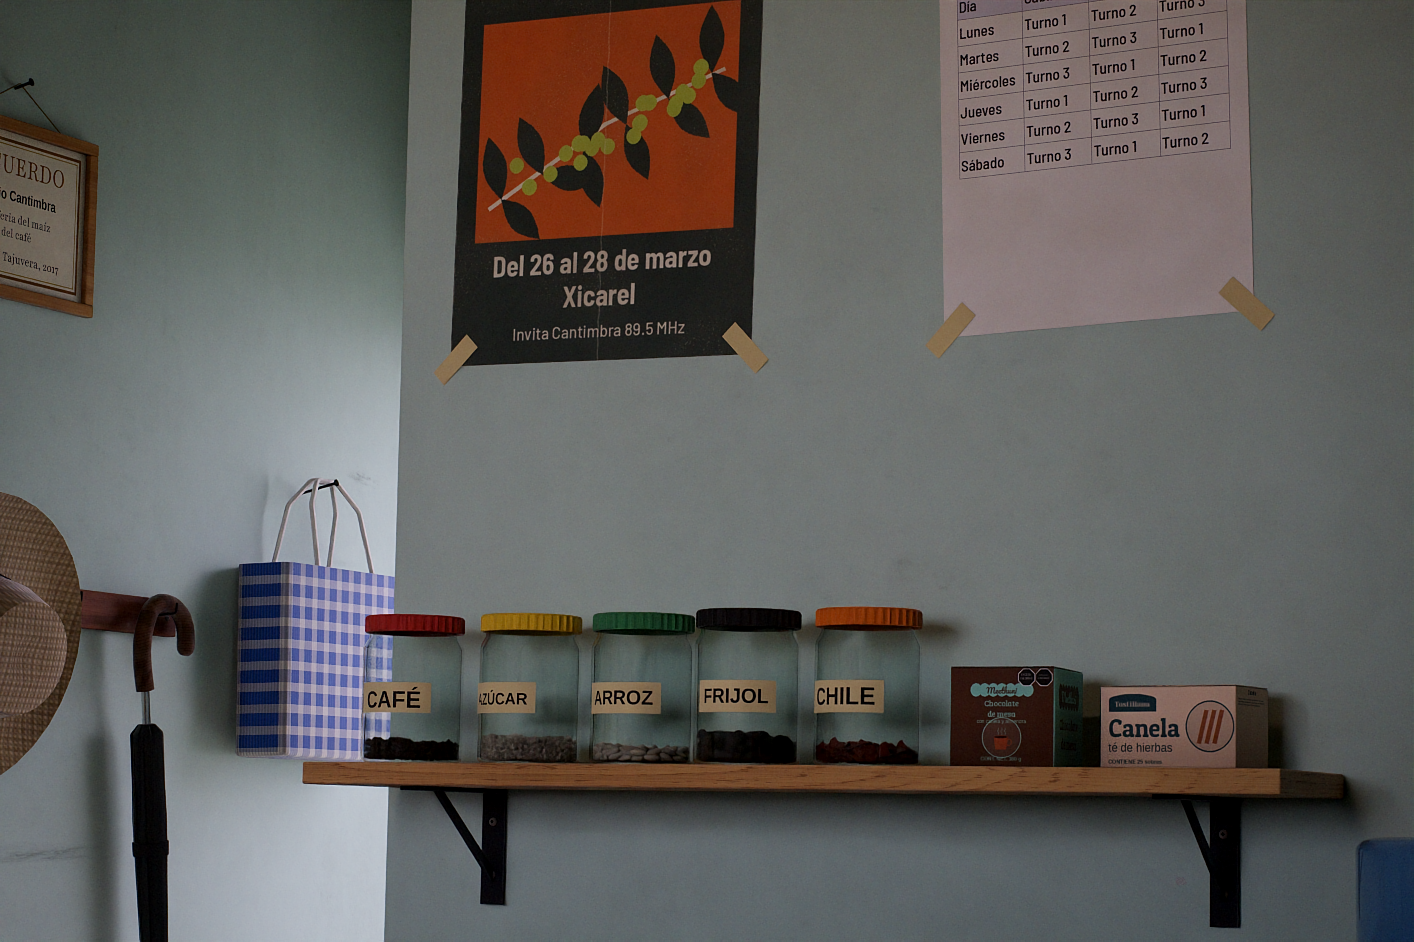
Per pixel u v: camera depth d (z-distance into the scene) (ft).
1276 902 8.428
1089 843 8.691
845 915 9.008
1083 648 8.761
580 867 9.427
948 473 9.008
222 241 14.619
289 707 14.385
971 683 8.435
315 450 15.223
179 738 14.197
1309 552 8.490
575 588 9.539
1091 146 8.909
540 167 9.757
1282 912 8.417
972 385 9.003
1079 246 8.893
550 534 9.601
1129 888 8.623
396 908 9.712
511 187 9.798
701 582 9.341
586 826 9.432
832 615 8.682
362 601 14.956
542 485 9.633
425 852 9.685
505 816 9.551
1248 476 8.593
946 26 9.161
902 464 9.078
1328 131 8.593
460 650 9.368
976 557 8.940
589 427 9.578
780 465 9.261
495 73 9.872
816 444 9.214
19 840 13.209
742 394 9.345
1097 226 8.874
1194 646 8.612
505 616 9.165
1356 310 8.502
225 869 14.465
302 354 15.156
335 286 15.424
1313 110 8.620
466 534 9.741
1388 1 8.554
